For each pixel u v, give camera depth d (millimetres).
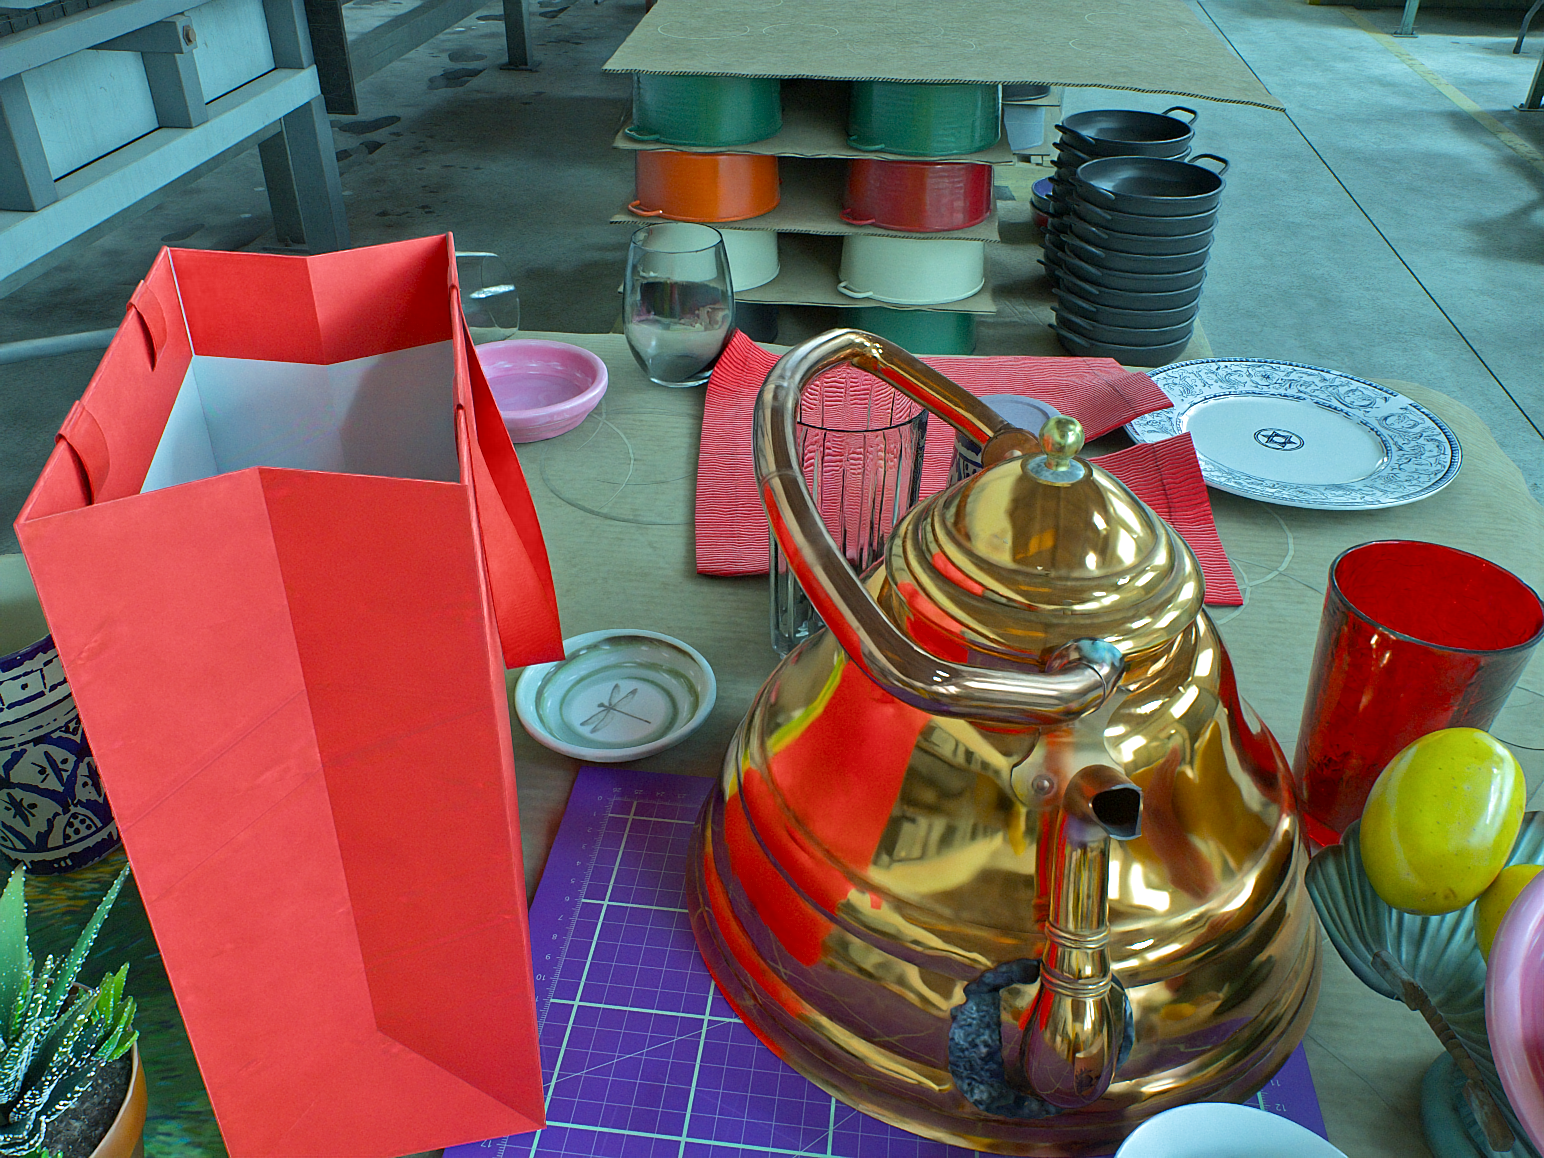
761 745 498
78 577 304
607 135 4304
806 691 489
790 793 471
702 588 727
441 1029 417
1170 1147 396
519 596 403
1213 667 446
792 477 398
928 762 430
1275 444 862
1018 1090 433
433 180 3876
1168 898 429
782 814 469
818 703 475
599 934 517
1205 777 436
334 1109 424
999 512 430
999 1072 430
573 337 1022
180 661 328
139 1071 378
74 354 2814
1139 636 416
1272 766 484
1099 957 398
